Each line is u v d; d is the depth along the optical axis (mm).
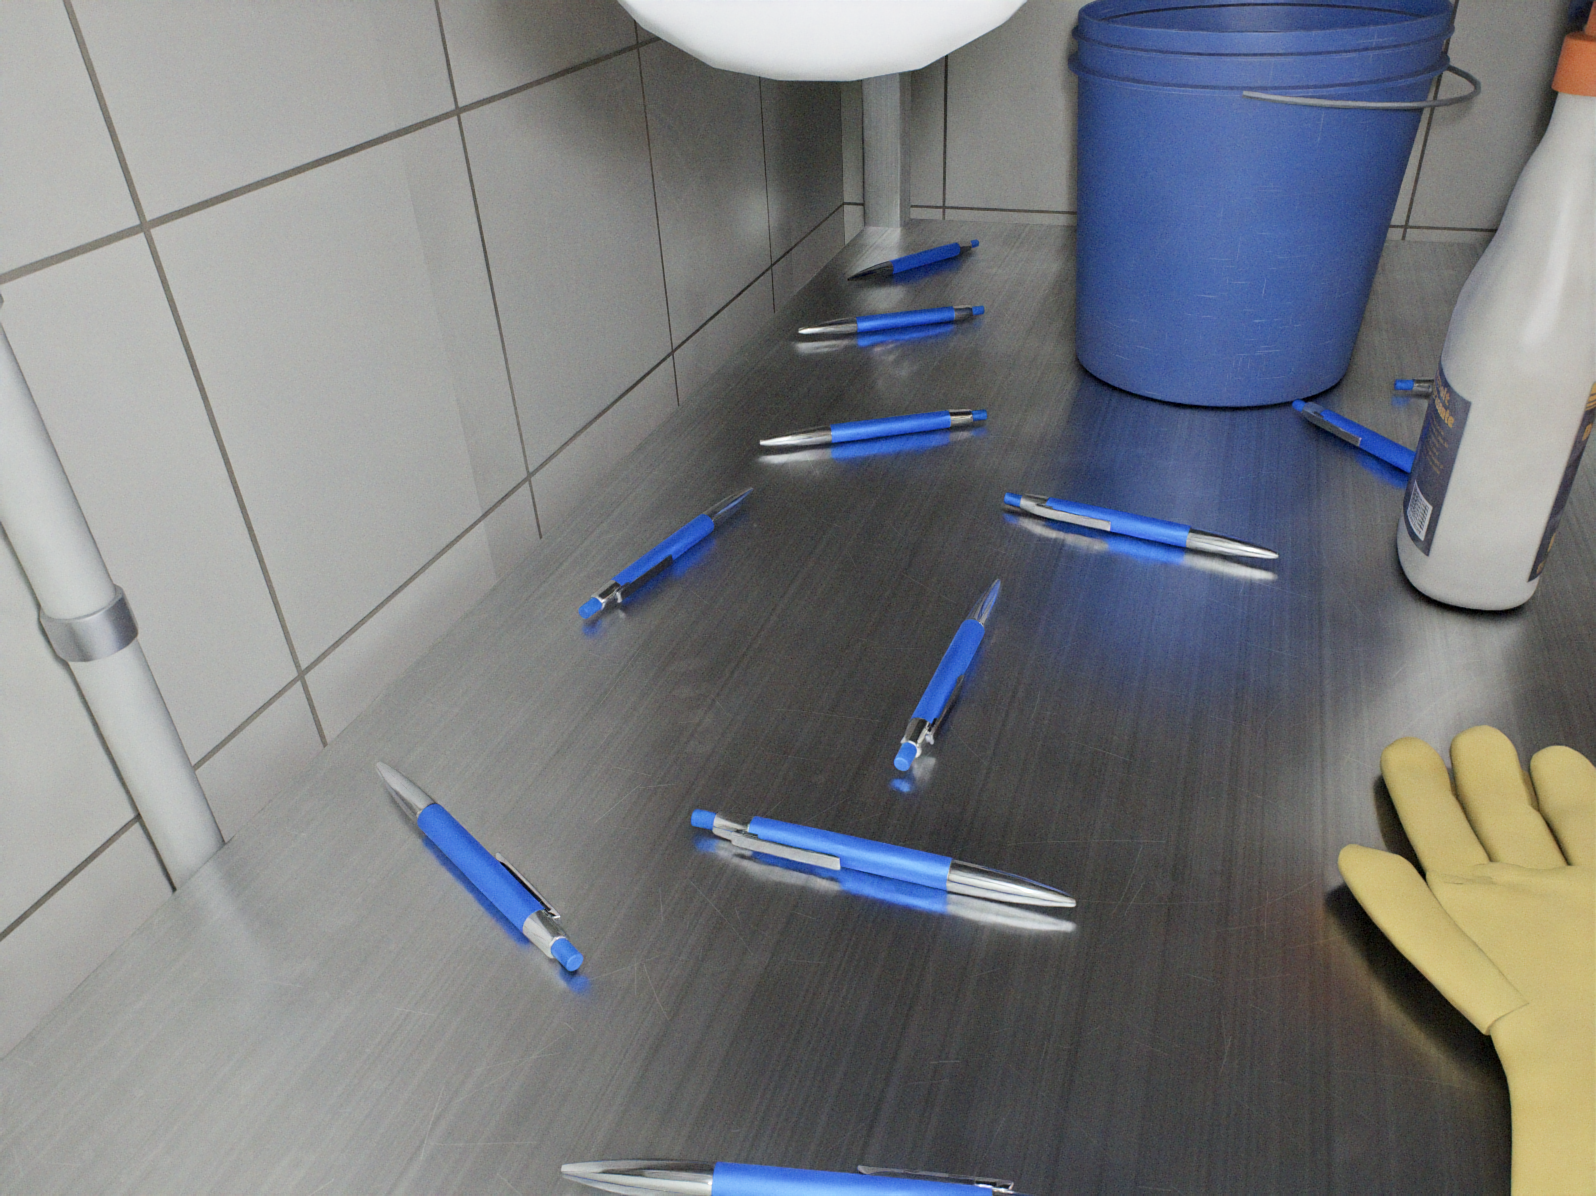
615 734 487
